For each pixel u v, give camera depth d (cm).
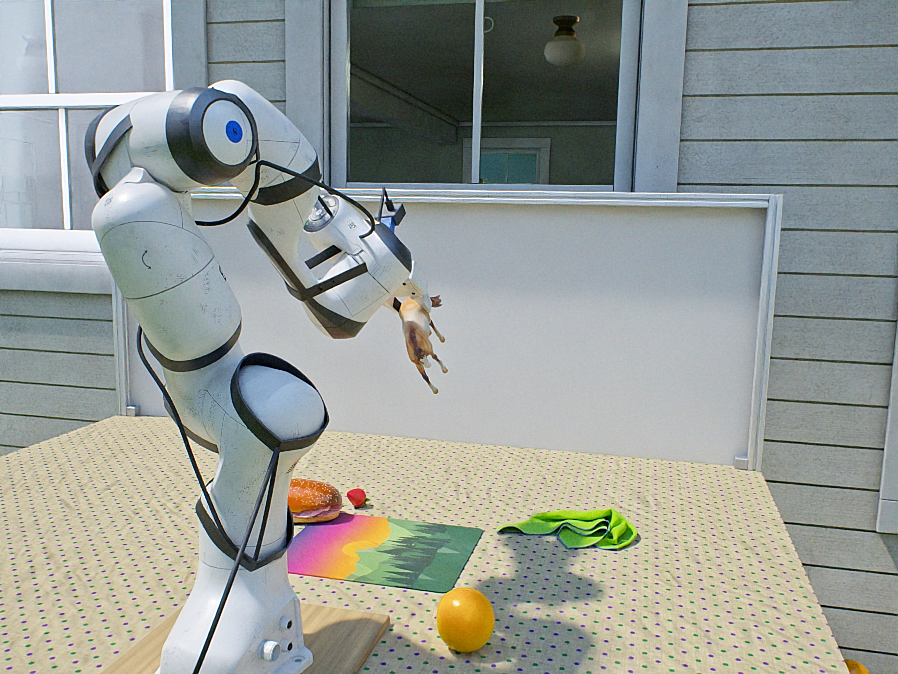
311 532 151.6
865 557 212.5
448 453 205.5
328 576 133.2
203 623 97.3
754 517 165.0
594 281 202.0
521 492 177.2
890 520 207.9
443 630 109.4
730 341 196.3
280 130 99.9
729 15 201.9
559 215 201.7
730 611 124.7
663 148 208.0
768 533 156.6
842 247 203.4
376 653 110.5
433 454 204.4
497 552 145.0
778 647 114.3
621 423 205.3
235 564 79.8
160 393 236.0
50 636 113.1
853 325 205.3
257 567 99.9
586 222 200.4
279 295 222.7
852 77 197.5
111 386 258.7
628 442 205.6
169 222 87.2
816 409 210.2
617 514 152.2
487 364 211.5
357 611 119.3
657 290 198.7
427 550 144.5
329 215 120.7
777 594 130.8
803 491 213.8
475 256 208.2
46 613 119.6
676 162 207.8
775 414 212.7
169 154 85.9
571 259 202.5
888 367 204.8
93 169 91.5
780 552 147.6
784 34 199.7
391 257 119.7
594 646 113.5
